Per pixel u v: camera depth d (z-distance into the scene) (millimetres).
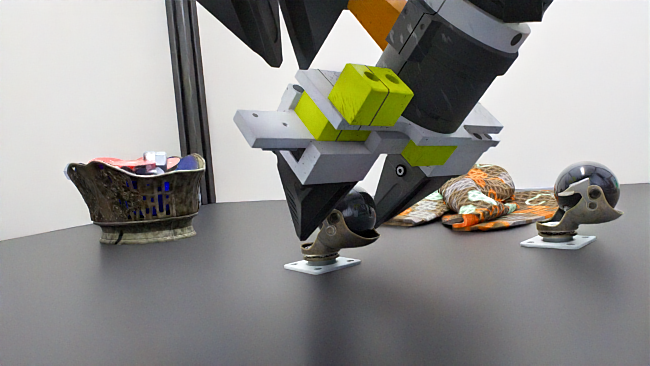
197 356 209
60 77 767
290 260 385
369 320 235
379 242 427
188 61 951
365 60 844
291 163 269
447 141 285
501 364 177
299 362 194
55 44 763
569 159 727
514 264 314
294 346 211
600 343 188
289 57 904
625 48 686
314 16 214
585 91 711
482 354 187
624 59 687
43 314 294
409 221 494
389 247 402
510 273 294
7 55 699
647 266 284
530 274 288
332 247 342
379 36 290
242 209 816
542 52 730
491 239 398
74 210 776
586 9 701
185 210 543
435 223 501
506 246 368
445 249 376
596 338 192
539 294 251
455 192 496
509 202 555
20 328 271
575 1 706
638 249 324
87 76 808
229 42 955
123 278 373
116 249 515
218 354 210
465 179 505
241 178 971
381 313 243
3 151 688
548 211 493
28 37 727
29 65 726
